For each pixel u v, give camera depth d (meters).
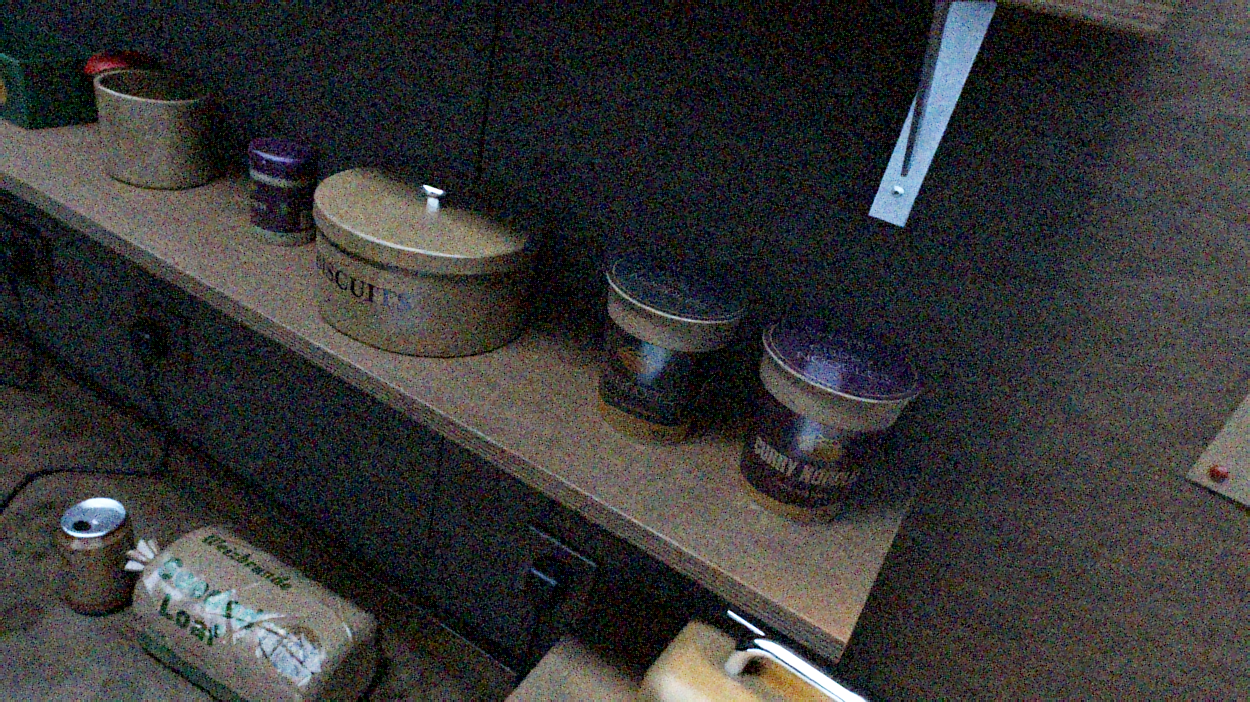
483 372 0.584
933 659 0.649
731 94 0.574
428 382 0.558
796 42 0.542
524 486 0.809
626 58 0.603
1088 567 0.566
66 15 0.901
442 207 0.602
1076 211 0.497
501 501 0.832
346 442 0.922
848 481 0.497
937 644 0.643
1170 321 0.493
